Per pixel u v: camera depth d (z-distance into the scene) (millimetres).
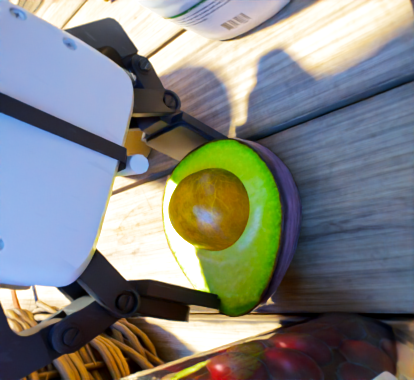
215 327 216
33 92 121
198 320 226
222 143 173
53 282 119
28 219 114
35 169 117
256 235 157
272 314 208
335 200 170
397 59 154
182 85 245
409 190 149
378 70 159
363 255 160
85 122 133
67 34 138
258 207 157
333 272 169
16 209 112
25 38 125
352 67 167
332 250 170
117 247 289
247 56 209
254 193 159
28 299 402
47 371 191
